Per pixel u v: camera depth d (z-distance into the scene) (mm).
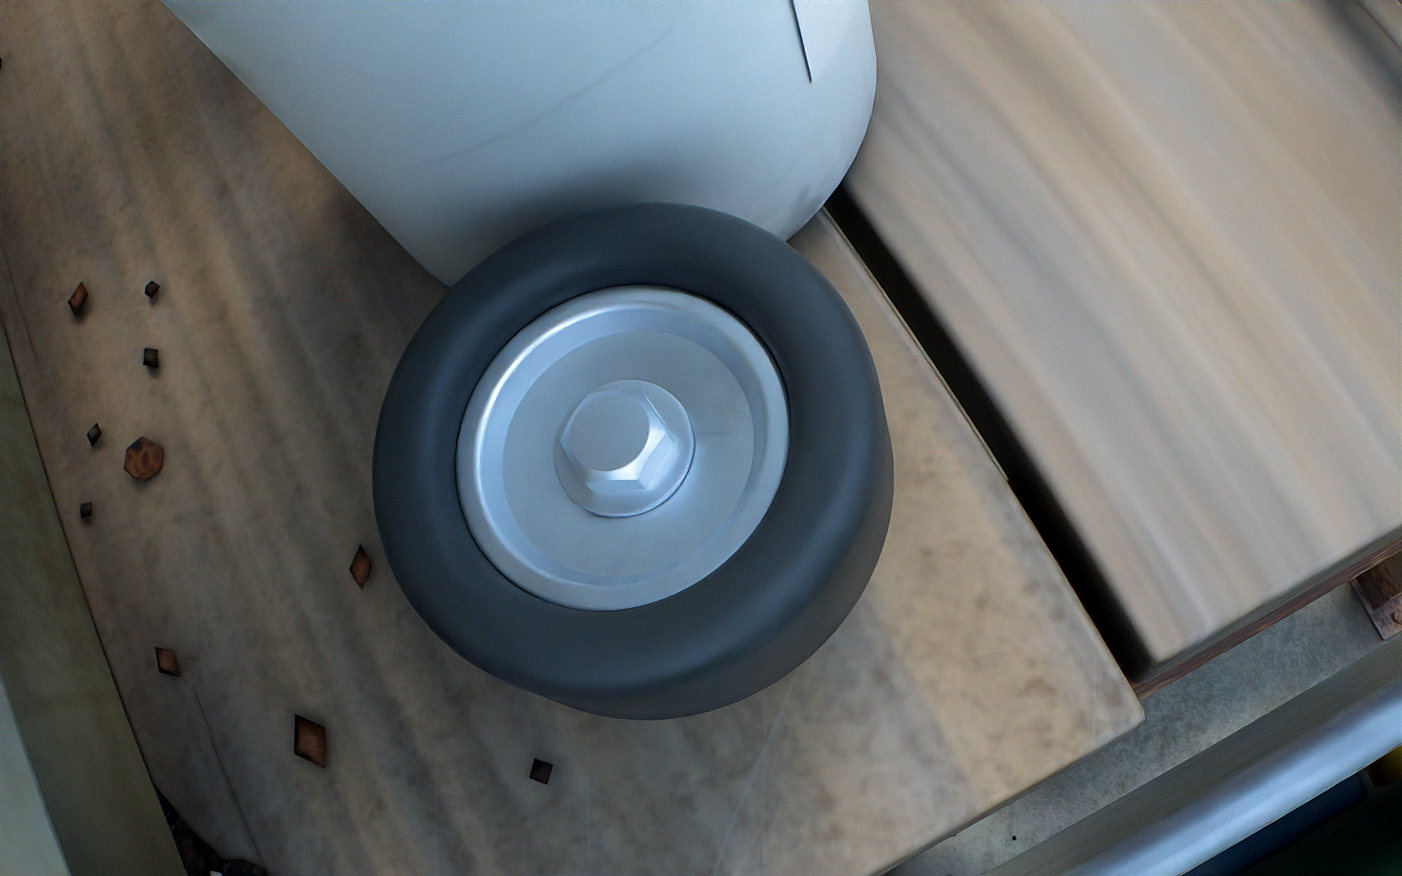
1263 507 153
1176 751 970
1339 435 150
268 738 182
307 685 181
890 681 163
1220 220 154
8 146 204
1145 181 157
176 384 189
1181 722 970
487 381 130
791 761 165
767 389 124
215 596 185
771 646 123
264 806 182
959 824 161
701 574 124
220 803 183
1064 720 158
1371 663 404
